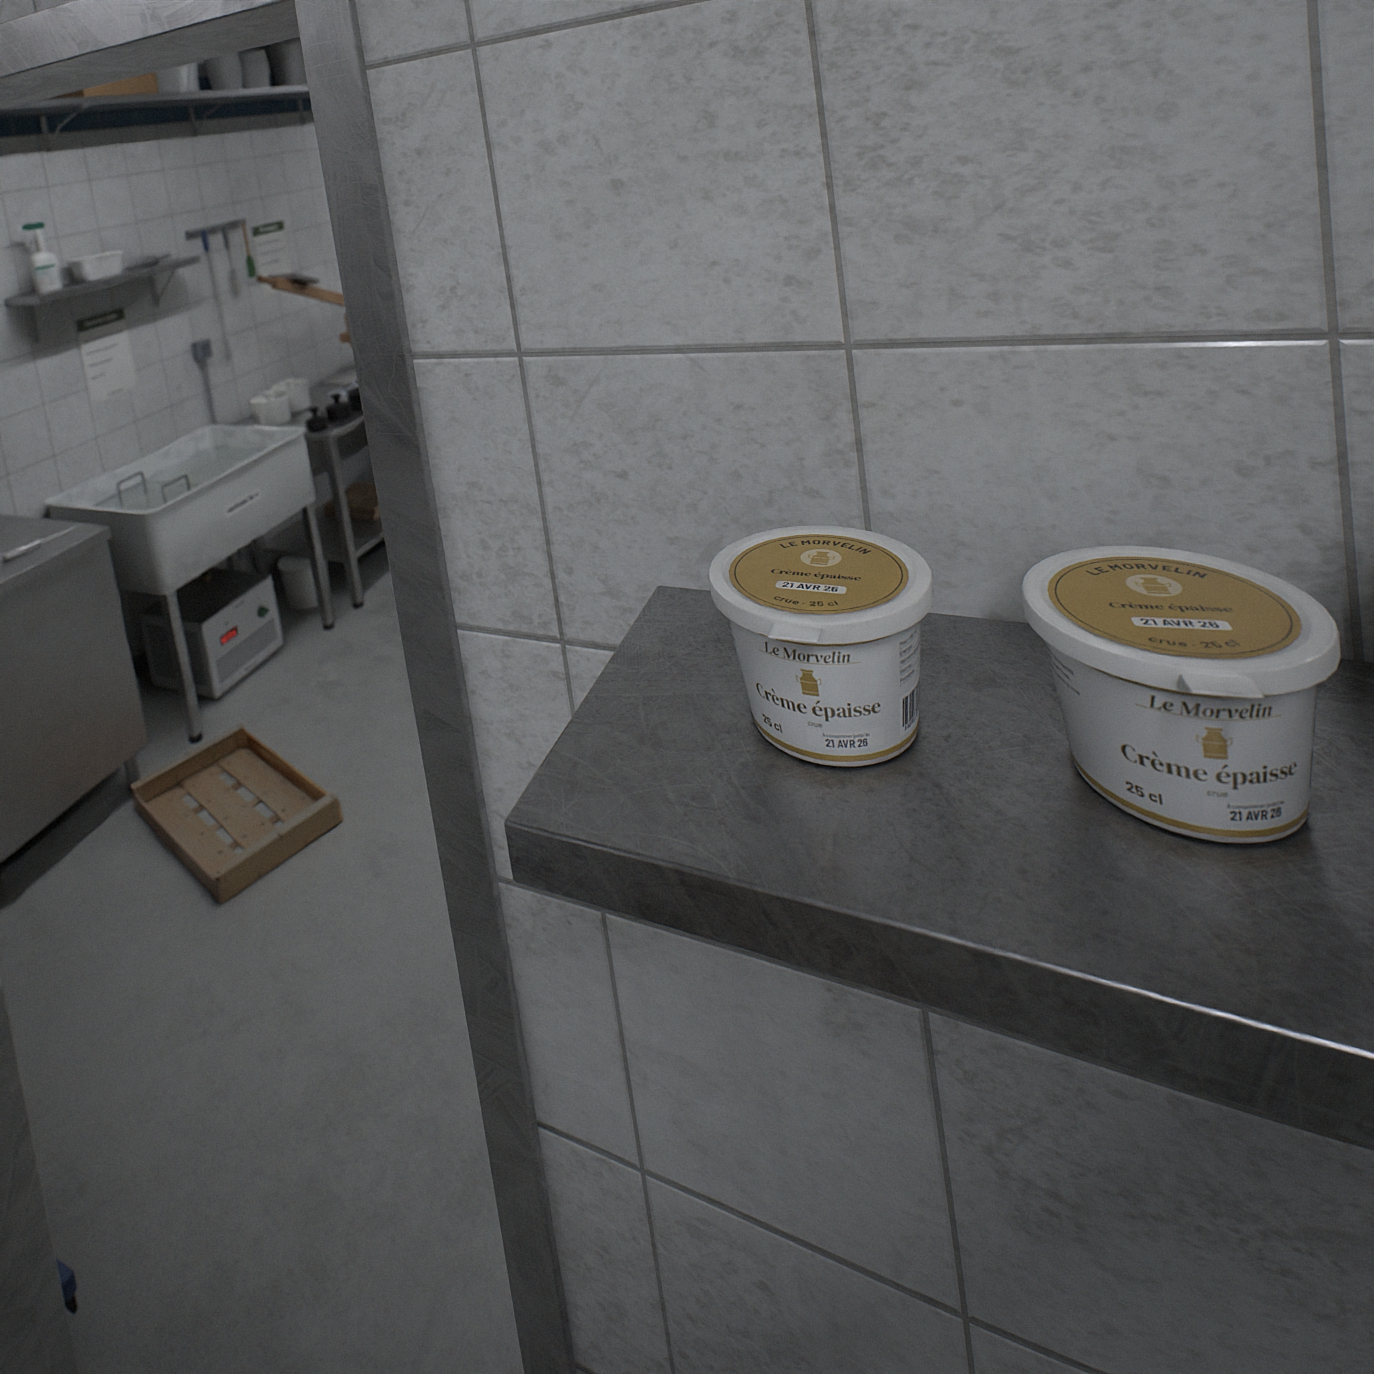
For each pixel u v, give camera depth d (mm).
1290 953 306
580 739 461
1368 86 404
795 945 355
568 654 643
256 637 3767
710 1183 656
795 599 418
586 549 623
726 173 541
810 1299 632
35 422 3538
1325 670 331
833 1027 592
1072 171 459
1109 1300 538
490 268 625
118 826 2957
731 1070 633
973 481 503
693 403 572
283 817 2875
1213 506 453
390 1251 1720
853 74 500
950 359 499
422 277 651
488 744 689
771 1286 645
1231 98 426
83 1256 1793
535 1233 732
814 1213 620
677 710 471
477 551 666
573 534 626
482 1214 1754
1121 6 439
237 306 4508
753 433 557
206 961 2399
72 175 3772
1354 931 310
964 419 500
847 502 537
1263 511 444
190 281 4265
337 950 2370
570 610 637
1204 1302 514
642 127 560
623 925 657
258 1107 2011
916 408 511
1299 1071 283
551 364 614
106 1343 1657
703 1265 669
